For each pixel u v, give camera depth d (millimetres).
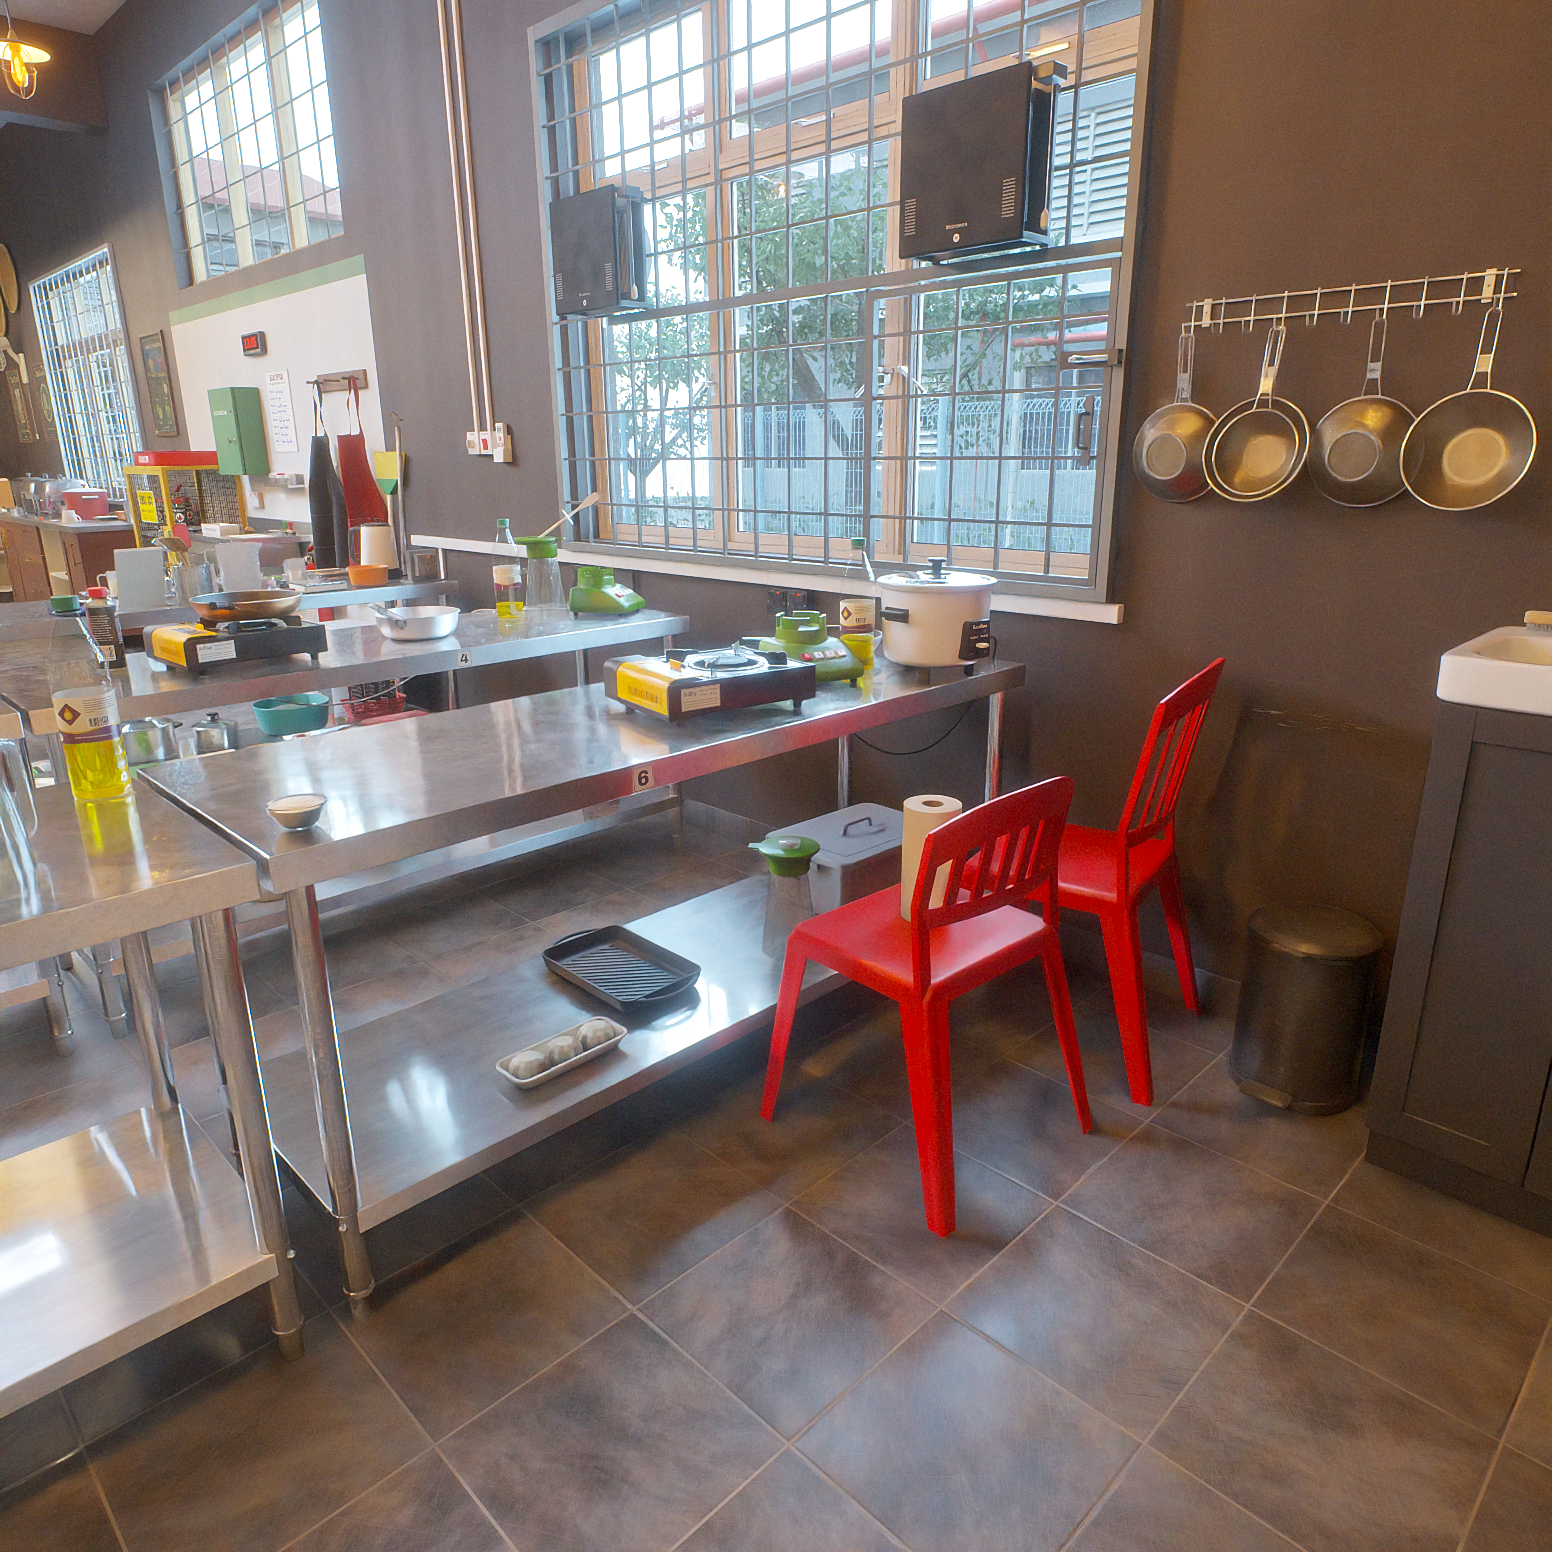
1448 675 1702
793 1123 2157
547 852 3634
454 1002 2240
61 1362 1362
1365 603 2144
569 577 4107
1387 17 1914
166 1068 1865
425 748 1902
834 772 3312
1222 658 2177
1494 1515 1354
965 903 1808
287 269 5269
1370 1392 1532
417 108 4163
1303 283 2101
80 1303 1453
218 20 5227
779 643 2395
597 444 3944
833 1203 1927
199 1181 1695
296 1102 1899
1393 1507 1366
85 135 6946
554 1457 1445
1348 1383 1547
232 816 1553
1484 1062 1802
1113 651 2557
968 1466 1426
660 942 2504
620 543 3834
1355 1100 2215
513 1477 1417
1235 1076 2272
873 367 2830
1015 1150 2067
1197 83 2160
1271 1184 1965
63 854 1411
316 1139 1796
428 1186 1704
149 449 7381
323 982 1510
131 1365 1598
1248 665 2336
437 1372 1581
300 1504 1384
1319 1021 2110
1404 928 1839
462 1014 2192
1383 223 1985
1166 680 2477
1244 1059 2240
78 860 1390
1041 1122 2153
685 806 3882
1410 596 2084
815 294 2901
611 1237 1849
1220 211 2180
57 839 1467
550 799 1688
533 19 3565
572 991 2281
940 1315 1676
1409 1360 1585
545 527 4151
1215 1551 1314
